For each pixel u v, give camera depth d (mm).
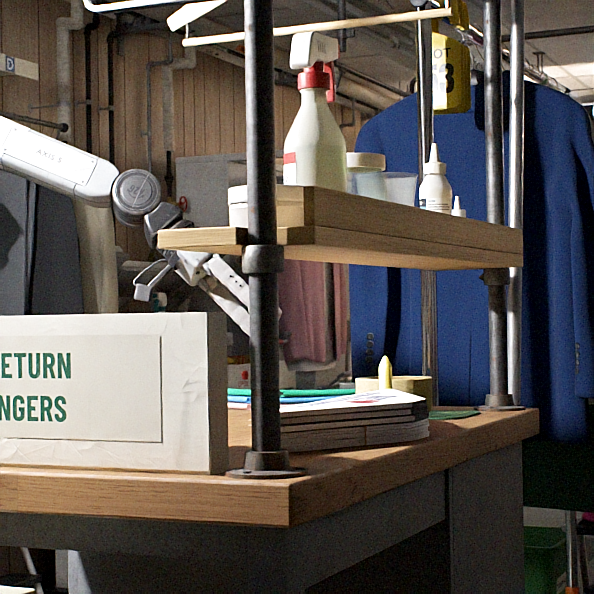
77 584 1812
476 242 1656
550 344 2691
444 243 1536
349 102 7584
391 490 1412
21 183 3999
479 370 2703
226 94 6295
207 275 1912
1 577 4113
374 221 1320
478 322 2707
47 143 1874
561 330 2635
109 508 1190
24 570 4733
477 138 2724
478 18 6245
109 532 1231
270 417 1167
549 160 2683
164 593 1752
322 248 1247
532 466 3404
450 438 1528
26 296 4038
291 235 1189
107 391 1222
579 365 2614
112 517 1190
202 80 6072
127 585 1776
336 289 5764
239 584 1705
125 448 1214
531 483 3408
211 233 1181
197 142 6014
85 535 1243
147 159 5596
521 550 1897
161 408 1198
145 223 1861
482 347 2701
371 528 1355
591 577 5014
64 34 4746
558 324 2639
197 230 1187
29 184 4037
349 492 1234
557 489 3365
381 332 2788
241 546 1173
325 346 5708
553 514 6578
